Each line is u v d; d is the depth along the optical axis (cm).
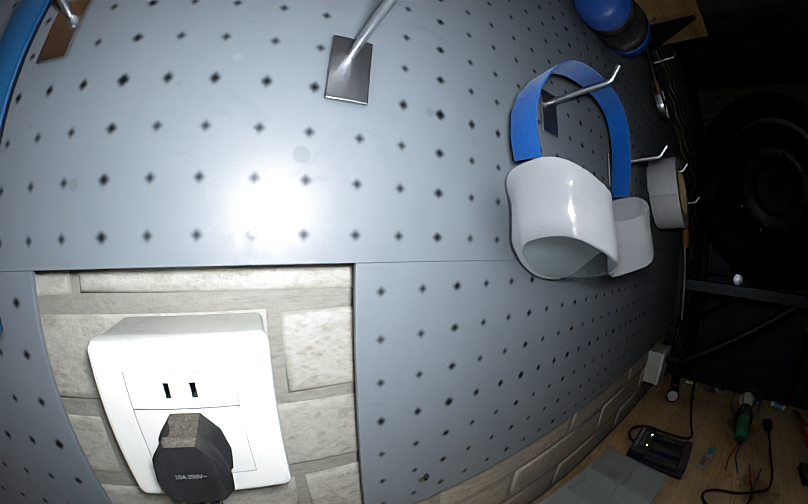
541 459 33.3
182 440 7.5
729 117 52.7
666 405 49.6
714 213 64.2
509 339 22.0
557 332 25.7
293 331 16.0
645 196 37.7
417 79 15.8
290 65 12.1
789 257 40.1
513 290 21.6
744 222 58.0
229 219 11.8
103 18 5.9
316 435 17.1
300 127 12.9
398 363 17.1
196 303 13.3
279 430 11.6
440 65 16.5
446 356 18.9
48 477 5.0
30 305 6.1
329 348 17.2
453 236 18.2
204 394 9.8
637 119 35.8
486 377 21.2
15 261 5.4
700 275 109.6
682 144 70.6
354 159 14.5
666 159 32.7
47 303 8.0
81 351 9.2
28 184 5.6
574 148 24.8
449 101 17.1
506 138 19.9
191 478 7.4
